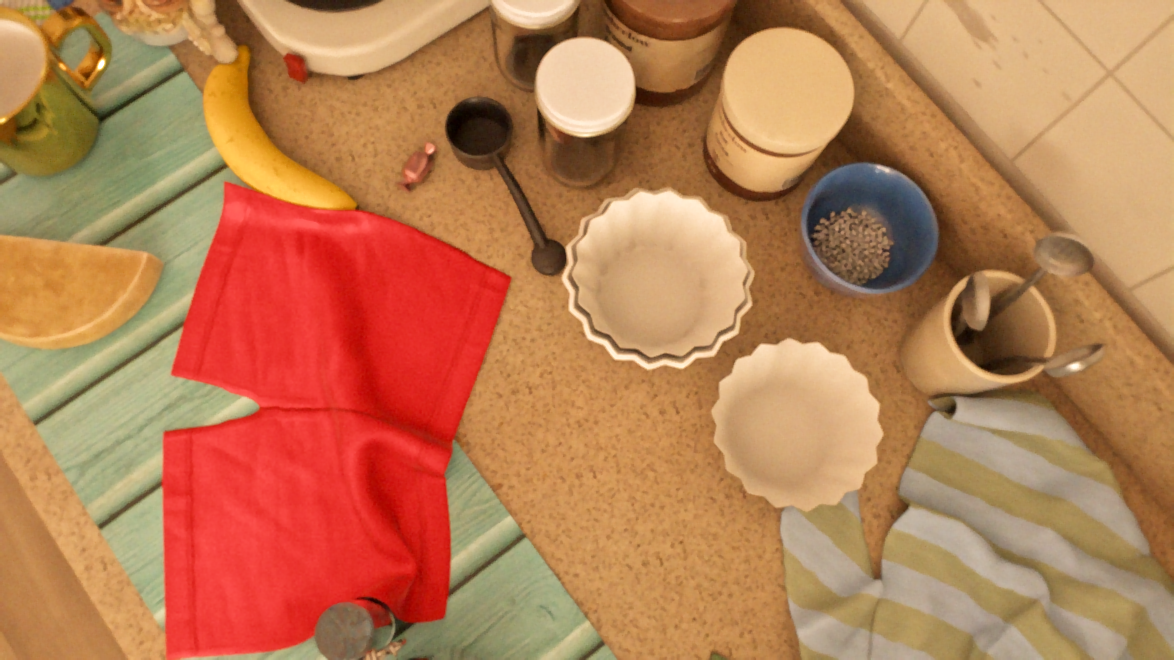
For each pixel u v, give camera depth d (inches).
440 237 25.30
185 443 23.29
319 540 22.85
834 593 23.21
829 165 26.51
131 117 25.65
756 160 23.74
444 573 22.83
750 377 23.87
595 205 25.79
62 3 26.52
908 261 24.65
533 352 24.59
